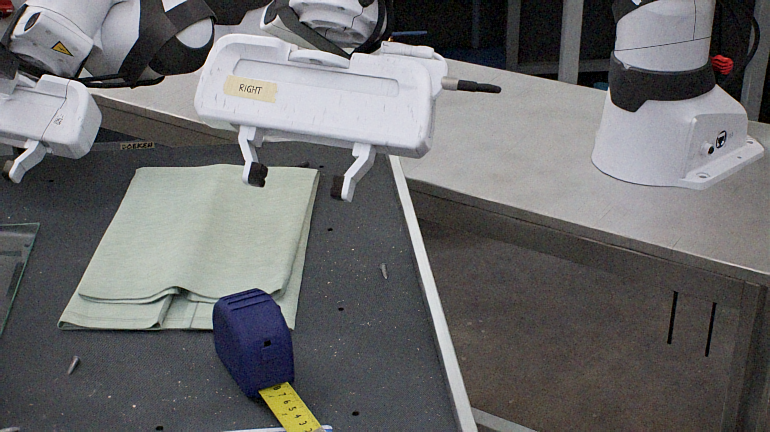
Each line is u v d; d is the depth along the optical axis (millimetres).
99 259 1046
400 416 853
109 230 1096
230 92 915
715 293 1196
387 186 1206
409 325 965
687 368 2341
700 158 1345
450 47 3511
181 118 1535
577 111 1542
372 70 895
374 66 895
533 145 1441
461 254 2775
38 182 1222
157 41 1239
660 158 1323
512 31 3366
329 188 1203
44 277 1041
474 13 3134
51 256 1076
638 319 2508
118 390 885
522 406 2230
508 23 3353
